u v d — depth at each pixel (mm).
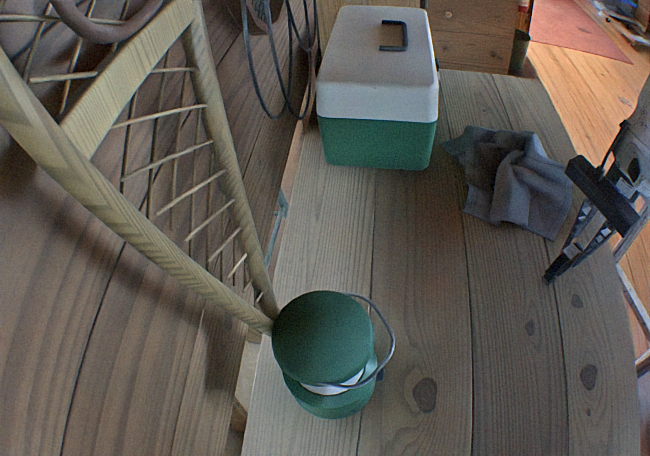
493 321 528
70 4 106
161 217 283
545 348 489
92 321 197
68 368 170
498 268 581
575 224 518
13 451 110
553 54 2456
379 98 607
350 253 622
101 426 190
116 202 158
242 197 317
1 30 109
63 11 105
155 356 269
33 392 138
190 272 227
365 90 600
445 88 885
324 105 633
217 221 394
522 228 623
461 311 544
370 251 621
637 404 398
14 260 137
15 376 127
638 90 2190
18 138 104
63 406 159
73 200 182
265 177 559
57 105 161
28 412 130
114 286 222
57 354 163
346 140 684
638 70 2394
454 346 512
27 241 147
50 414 147
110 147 214
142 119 185
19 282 140
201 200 354
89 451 172
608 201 397
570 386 445
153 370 264
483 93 869
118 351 222
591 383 440
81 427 170
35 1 125
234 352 445
